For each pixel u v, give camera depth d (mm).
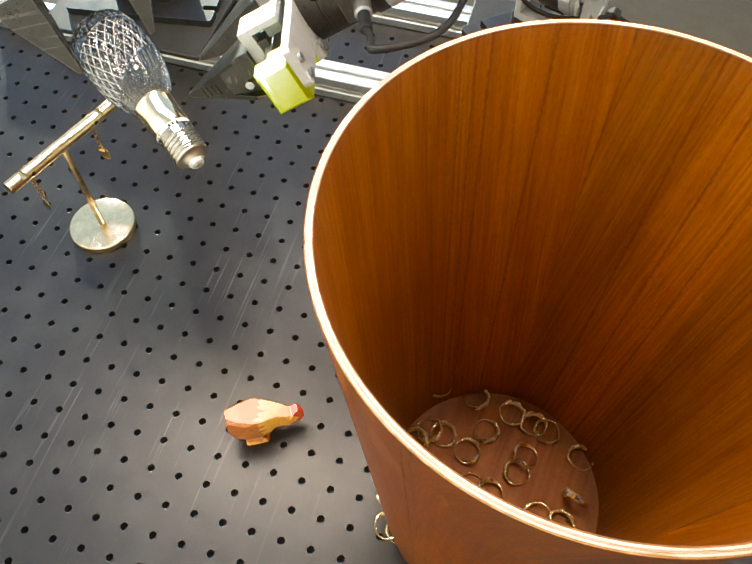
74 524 599
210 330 695
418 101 359
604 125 402
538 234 478
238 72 461
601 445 588
